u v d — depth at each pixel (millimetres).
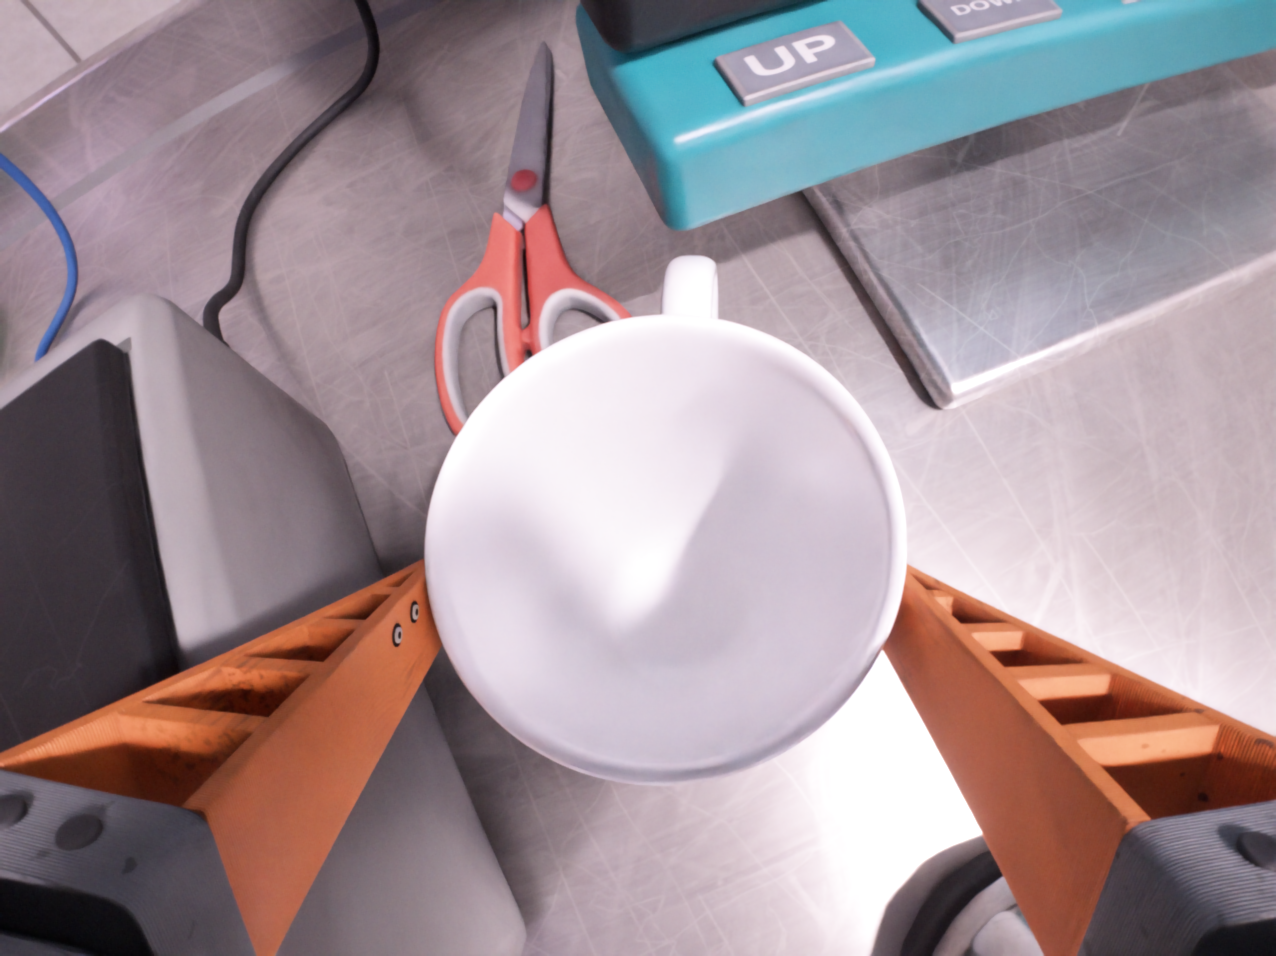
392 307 272
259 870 63
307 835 74
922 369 220
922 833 182
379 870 128
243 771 63
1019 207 232
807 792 190
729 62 150
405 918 126
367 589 114
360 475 247
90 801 55
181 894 51
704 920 182
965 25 146
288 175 312
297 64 343
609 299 244
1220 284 213
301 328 275
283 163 310
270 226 301
